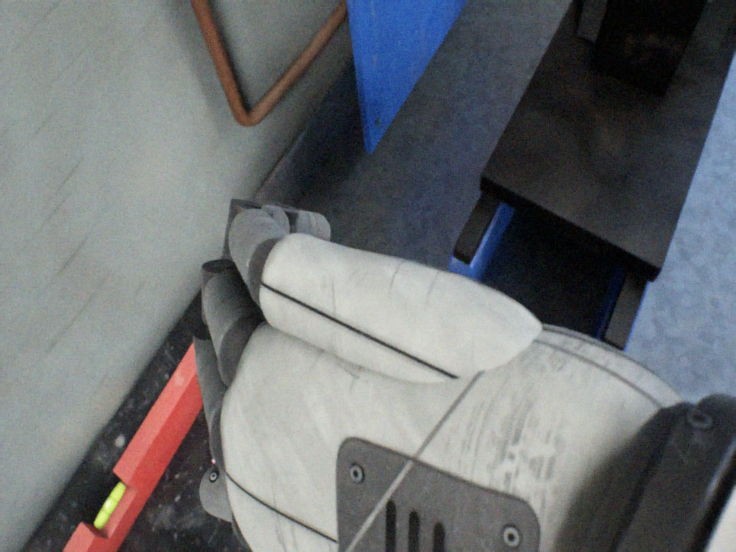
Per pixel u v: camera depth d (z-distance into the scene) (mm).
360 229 705
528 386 88
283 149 715
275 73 638
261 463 115
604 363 88
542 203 536
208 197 615
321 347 110
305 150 697
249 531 126
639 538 67
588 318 614
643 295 509
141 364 619
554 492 82
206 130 570
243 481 121
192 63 517
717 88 570
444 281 102
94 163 461
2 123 379
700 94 570
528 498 84
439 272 105
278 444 111
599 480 80
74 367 528
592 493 80
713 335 587
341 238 703
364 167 748
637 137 556
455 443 90
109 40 429
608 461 80
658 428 79
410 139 759
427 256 675
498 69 795
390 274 105
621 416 82
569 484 81
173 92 510
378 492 97
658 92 570
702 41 544
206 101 554
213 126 577
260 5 570
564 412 84
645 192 527
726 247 630
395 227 699
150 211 542
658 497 68
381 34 555
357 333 103
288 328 114
